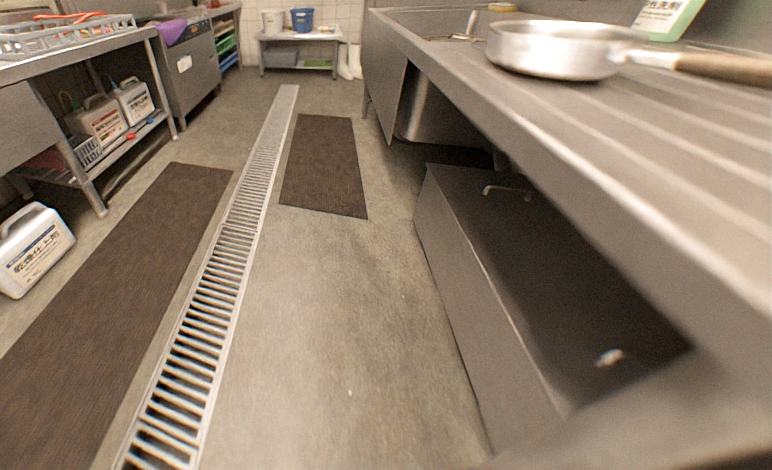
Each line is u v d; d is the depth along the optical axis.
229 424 0.534
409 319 0.677
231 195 1.116
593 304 0.454
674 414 0.174
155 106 1.560
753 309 0.128
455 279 0.624
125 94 1.262
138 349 0.653
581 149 0.234
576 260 0.522
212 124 1.700
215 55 1.961
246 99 2.035
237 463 0.490
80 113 1.069
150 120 1.344
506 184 0.716
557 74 0.395
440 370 0.587
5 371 0.630
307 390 0.571
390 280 0.766
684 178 0.214
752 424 0.147
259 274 0.806
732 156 0.239
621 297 0.460
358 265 0.812
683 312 0.153
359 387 0.571
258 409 0.550
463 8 1.235
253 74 2.586
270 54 2.365
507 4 1.088
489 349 0.494
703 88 0.363
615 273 0.496
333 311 0.704
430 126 0.810
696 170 0.227
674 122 0.294
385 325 0.669
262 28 2.588
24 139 0.727
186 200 1.102
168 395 0.579
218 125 1.683
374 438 0.507
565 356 0.396
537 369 0.385
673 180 0.217
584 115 0.319
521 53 0.420
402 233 0.903
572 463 0.242
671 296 0.158
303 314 0.702
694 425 0.167
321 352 0.628
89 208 1.098
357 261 0.824
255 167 1.278
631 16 0.676
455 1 1.286
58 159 1.067
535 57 0.405
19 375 0.622
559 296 0.468
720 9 0.524
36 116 0.756
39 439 0.530
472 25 1.230
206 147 1.461
